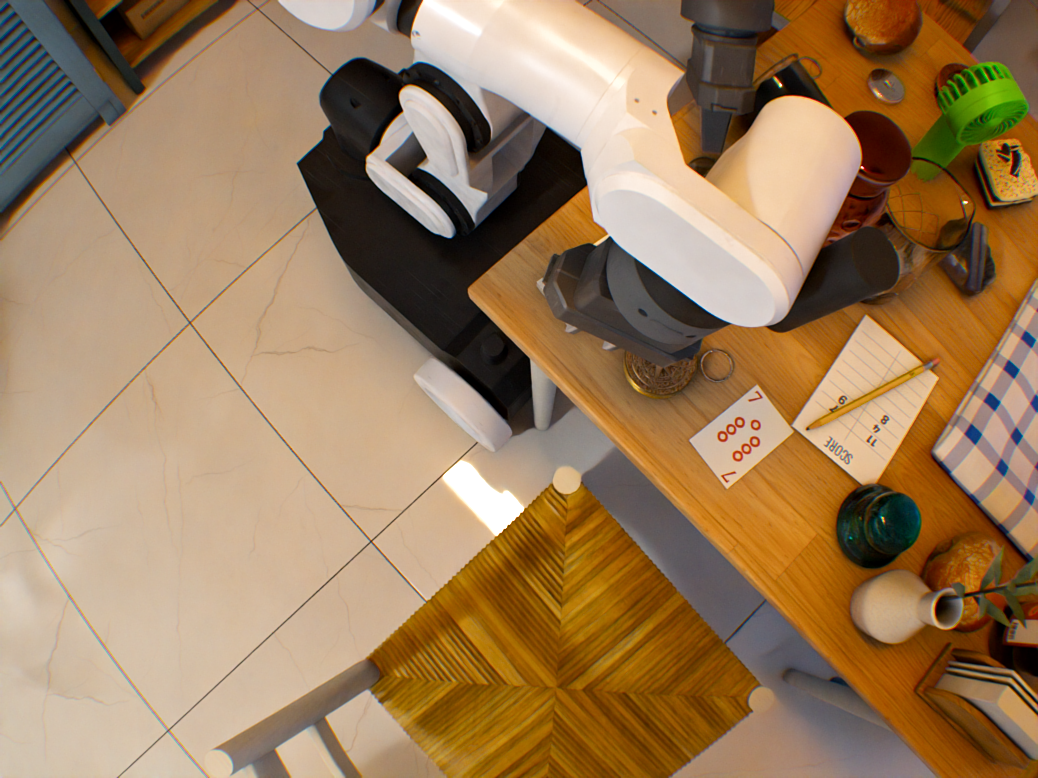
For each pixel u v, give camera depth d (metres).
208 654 1.376
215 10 1.718
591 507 0.997
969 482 0.693
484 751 0.925
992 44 1.731
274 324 1.525
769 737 1.349
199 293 1.540
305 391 1.495
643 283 0.446
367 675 0.900
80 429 1.473
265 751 0.595
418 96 0.881
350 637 1.391
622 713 0.940
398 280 1.367
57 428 1.473
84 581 1.401
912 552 0.695
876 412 0.720
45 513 1.430
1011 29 1.751
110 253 1.563
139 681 1.358
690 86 0.715
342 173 1.411
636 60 0.353
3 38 1.163
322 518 1.441
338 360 1.509
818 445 0.713
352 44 1.682
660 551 1.432
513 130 1.009
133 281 1.547
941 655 0.663
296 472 1.460
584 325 0.552
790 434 0.719
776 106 0.387
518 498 1.453
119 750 1.321
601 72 0.351
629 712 0.940
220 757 0.532
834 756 1.337
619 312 0.516
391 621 1.399
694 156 0.786
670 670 0.950
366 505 1.447
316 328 1.524
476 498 1.452
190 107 1.647
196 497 1.446
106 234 1.574
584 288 0.518
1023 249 0.771
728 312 0.384
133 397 1.489
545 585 0.977
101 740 1.324
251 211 1.582
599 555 0.984
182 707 1.349
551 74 0.355
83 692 1.347
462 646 0.956
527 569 0.978
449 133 0.909
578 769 0.921
